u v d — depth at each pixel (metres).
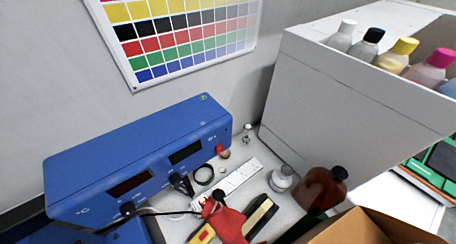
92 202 0.184
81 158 0.201
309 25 0.376
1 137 0.226
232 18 0.326
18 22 0.176
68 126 0.269
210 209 0.451
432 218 0.398
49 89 0.226
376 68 0.258
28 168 0.271
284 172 0.459
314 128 0.407
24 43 0.188
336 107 0.338
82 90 0.250
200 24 0.294
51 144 0.270
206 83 0.397
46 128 0.252
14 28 0.177
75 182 0.182
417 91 0.234
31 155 0.262
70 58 0.219
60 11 0.189
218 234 0.399
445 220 1.195
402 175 0.453
